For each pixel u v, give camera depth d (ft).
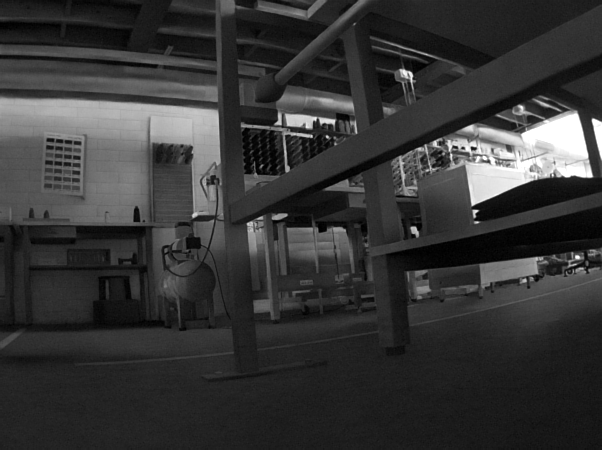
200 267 8.207
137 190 14.437
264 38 14.103
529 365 2.026
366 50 3.547
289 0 11.797
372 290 12.313
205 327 8.630
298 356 3.660
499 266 8.971
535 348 2.439
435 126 1.474
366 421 1.586
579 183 2.629
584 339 2.334
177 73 14.509
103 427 1.629
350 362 3.077
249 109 3.233
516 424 1.228
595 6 3.400
